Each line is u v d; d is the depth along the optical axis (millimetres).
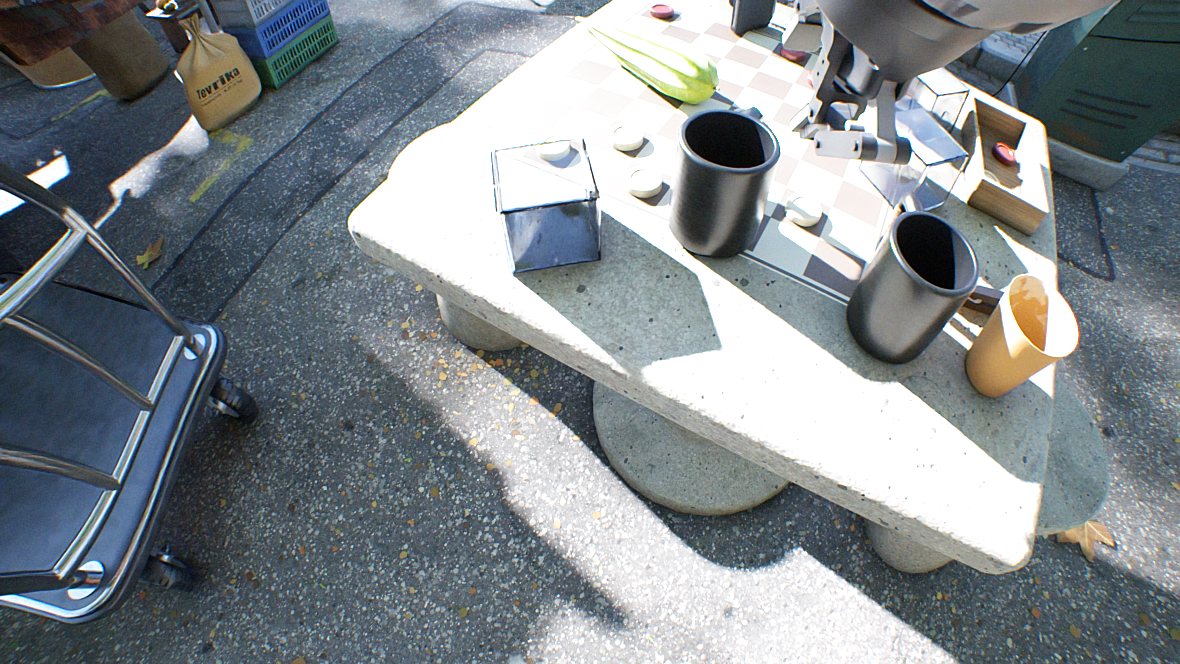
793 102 605
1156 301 1289
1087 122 1468
